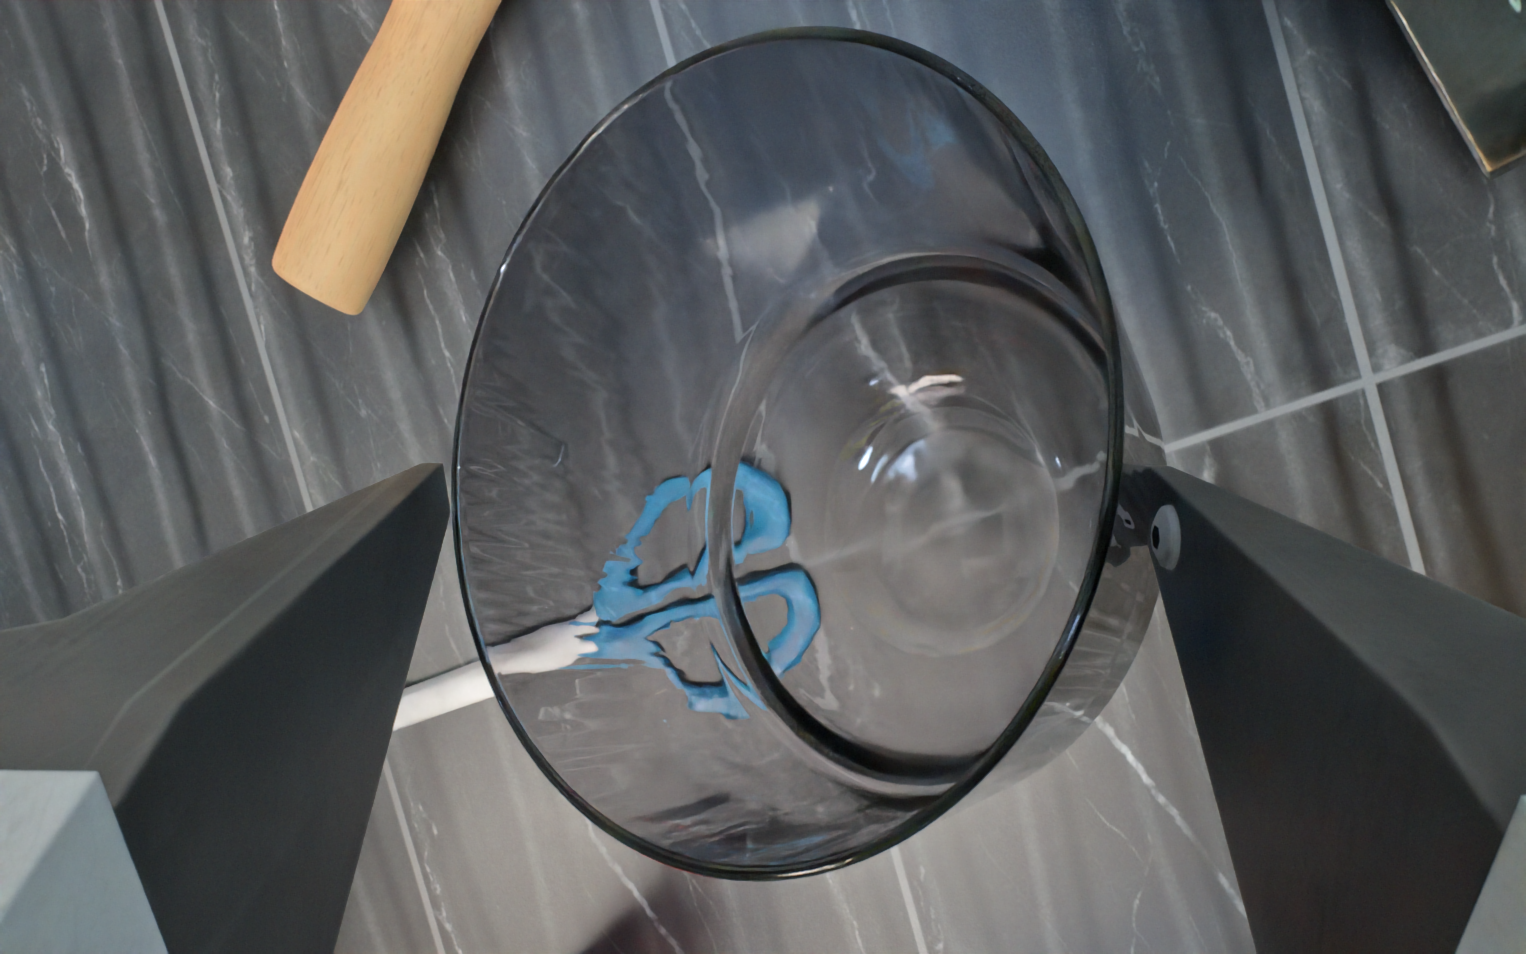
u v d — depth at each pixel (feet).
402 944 1.215
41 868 0.188
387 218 1.021
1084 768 1.038
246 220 1.171
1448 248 0.932
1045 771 1.046
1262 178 0.957
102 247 1.211
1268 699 0.292
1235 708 0.314
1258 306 0.968
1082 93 0.982
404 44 0.997
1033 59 0.988
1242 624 0.309
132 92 1.185
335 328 1.161
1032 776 1.050
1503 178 0.918
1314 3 0.935
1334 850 0.256
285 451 1.187
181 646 0.256
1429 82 0.923
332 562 0.306
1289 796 0.280
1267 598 0.293
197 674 0.242
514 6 1.085
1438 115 0.924
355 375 1.161
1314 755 0.266
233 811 0.251
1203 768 1.015
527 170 1.099
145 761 0.217
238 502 1.206
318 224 0.995
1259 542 0.315
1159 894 1.035
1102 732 1.032
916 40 1.007
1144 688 1.020
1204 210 0.969
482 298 1.122
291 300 1.168
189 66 1.167
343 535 0.327
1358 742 0.246
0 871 0.185
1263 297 0.966
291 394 1.179
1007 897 1.066
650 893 1.146
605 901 1.157
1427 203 0.932
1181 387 0.988
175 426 1.213
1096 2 0.972
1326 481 0.970
